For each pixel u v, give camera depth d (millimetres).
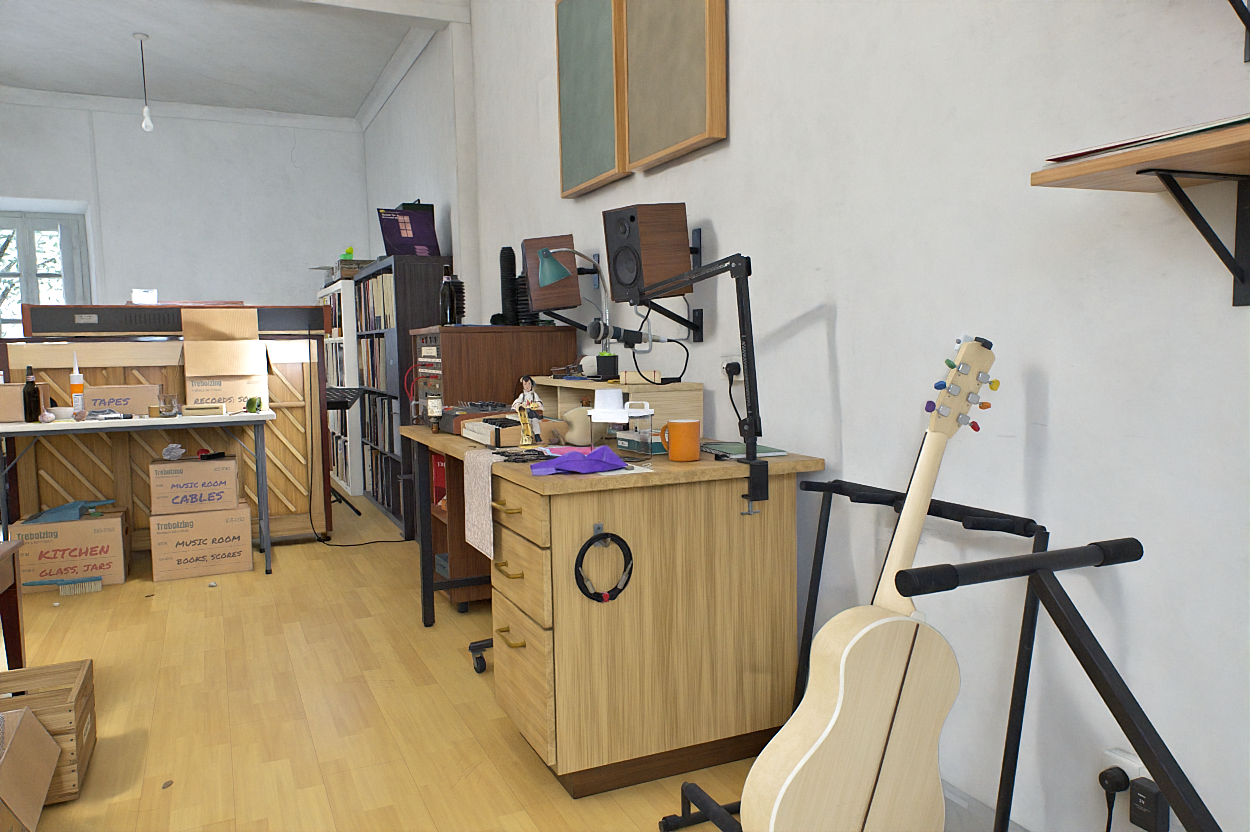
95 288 7460
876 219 2058
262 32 5874
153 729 2565
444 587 3435
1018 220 1706
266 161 7864
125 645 3301
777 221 2409
